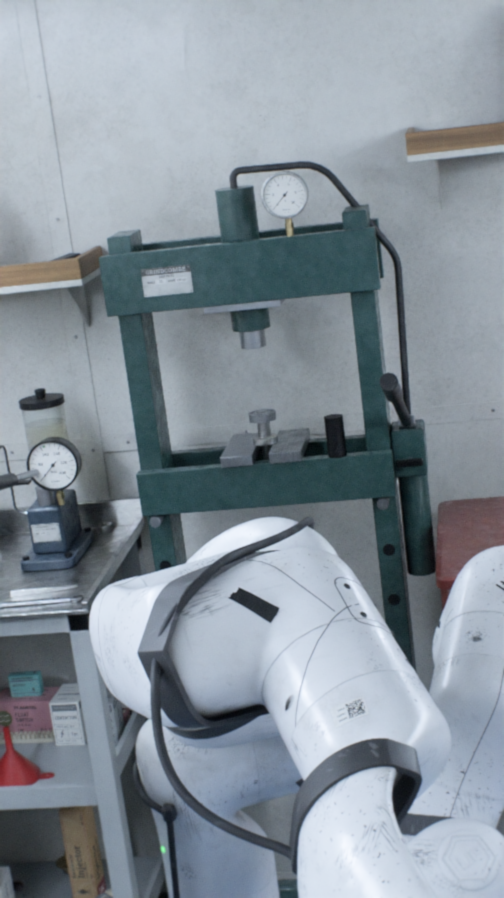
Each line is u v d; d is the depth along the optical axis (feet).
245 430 10.036
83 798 9.175
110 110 9.594
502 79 9.238
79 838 10.100
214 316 9.866
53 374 10.113
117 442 10.173
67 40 9.511
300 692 2.704
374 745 2.489
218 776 4.003
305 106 9.433
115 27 9.451
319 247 8.677
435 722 2.638
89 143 9.667
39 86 9.597
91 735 8.979
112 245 8.923
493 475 9.912
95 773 9.044
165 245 9.222
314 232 9.085
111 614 3.037
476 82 9.263
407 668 2.741
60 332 10.028
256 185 9.603
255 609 2.808
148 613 2.826
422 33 9.226
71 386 10.119
